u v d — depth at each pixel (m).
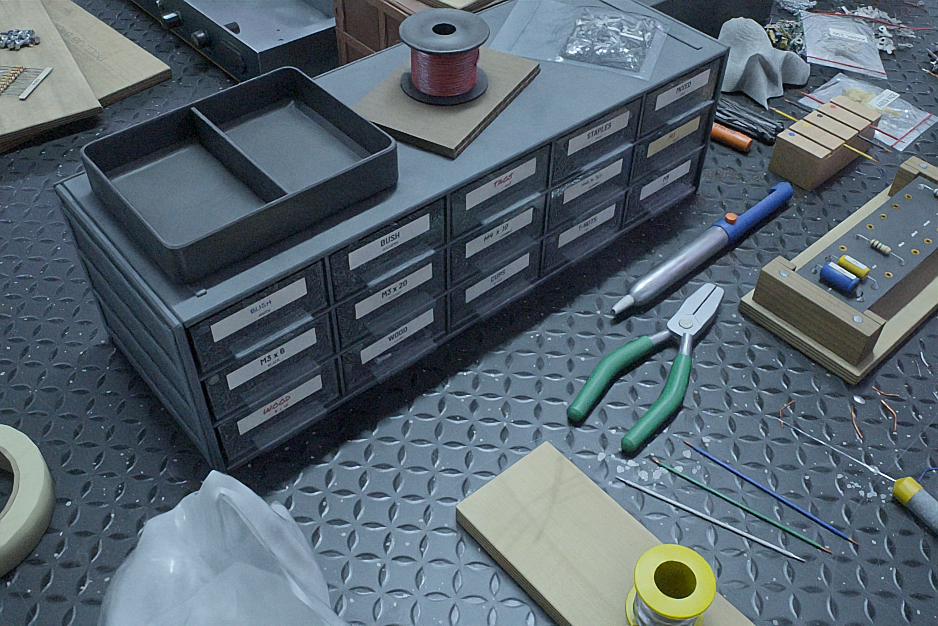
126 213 0.509
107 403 0.612
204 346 0.503
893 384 0.634
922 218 0.702
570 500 0.547
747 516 0.558
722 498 0.567
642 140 0.683
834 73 0.927
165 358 0.525
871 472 0.582
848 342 0.623
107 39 0.930
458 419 0.607
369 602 0.515
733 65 0.883
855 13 0.994
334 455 0.585
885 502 0.566
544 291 0.695
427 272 0.598
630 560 0.519
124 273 0.513
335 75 0.652
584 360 0.646
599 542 0.527
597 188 0.684
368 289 0.566
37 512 0.530
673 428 0.605
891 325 0.658
